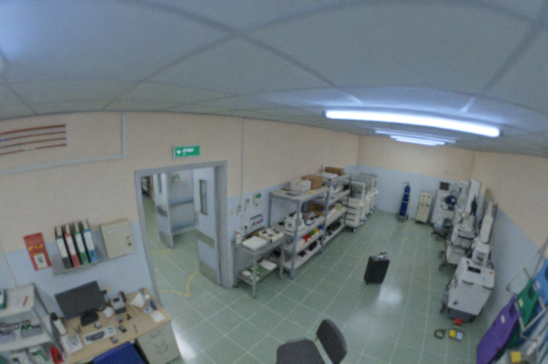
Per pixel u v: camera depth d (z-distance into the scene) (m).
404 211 6.530
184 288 3.251
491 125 0.802
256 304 3.050
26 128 1.004
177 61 0.580
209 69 0.700
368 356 2.005
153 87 0.922
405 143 6.660
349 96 1.036
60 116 1.265
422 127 1.969
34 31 0.181
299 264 3.832
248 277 3.278
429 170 6.247
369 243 5.063
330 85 0.863
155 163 2.129
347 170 7.107
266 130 3.462
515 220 2.012
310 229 3.899
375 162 7.476
